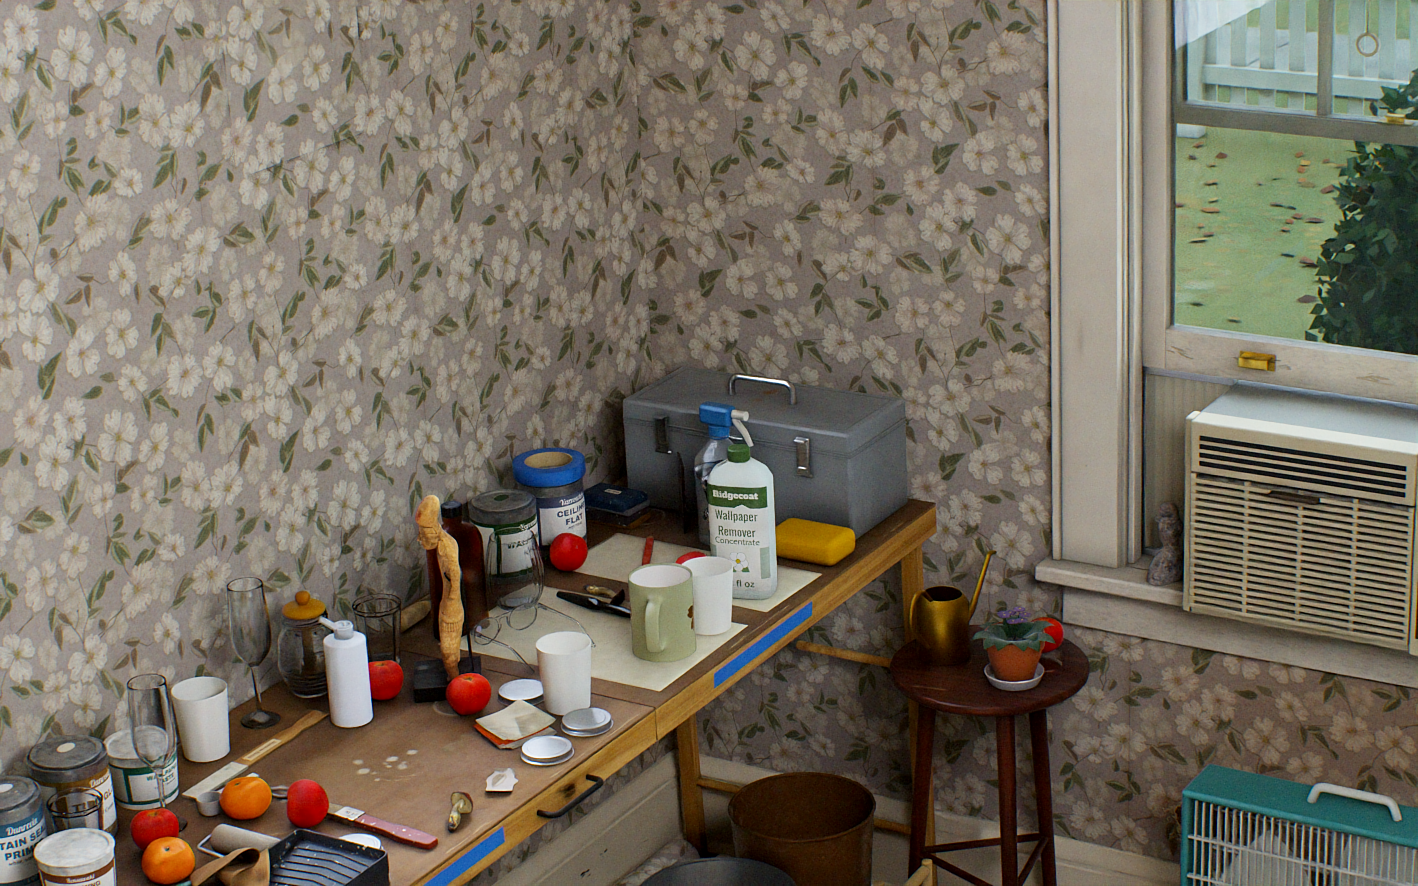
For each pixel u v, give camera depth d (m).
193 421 3.951
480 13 4.400
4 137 3.551
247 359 4.034
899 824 4.960
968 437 4.688
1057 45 4.344
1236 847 4.259
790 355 4.828
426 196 4.349
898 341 4.701
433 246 4.383
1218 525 4.323
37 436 3.683
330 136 4.124
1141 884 4.766
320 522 4.236
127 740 3.792
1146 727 4.683
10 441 3.641
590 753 3.870
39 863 3.471
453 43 4.351
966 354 4.638
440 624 4.034
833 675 5.001
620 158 4.809
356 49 4.146
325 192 4.133
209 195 3.911
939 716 4.905
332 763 3.877
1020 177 4.477
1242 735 4.588
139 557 3.893
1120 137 4.353
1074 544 4.622
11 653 3.697
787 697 5.073
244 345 4.024
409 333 4.362
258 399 4.069
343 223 4.181
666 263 4.906
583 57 4.667
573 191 4.699
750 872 4.677
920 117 4.540
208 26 3.857
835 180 4.666
